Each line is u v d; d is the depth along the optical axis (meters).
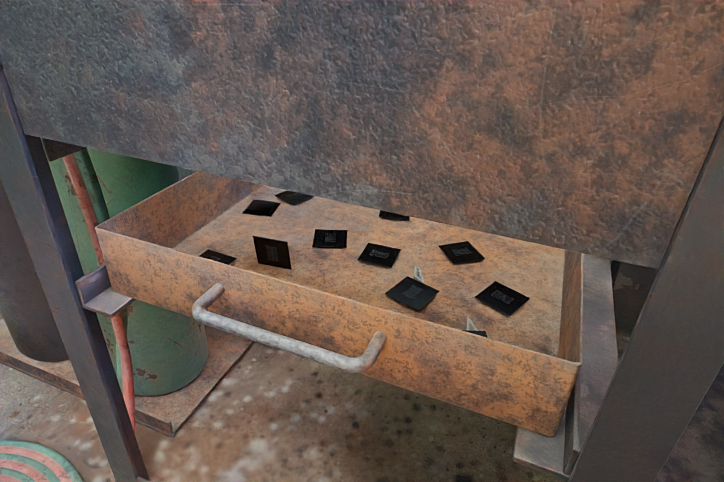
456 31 0.210
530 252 0.535
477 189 0.240
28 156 0.363
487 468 0.791
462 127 0.228
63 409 0.866
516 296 0.457
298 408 0.883
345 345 0.366
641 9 0.181
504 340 0.411
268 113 0.266
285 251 0.477
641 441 0.267
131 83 0.294
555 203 0.228
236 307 0.395
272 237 0.546
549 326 0.428
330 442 0.824
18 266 0.826
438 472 0.782
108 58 0.292
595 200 0.221
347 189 0.270
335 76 0.241
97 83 0.305
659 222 0.214
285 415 0.869
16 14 0.304
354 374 0.958
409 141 0.242
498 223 0.244
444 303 0.452
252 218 0.584
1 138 0.362
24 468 0.750
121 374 0.723
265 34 0.245
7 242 0.800
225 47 0.257
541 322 0.432
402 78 0.229
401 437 0.837
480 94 0.218
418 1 0.210
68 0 0.283
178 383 0.884
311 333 0.375
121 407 0.570
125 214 0.448
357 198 0.270
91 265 0.732
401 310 0.441
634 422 0.263
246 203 0.617
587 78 0.199
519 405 0.328
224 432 0.835
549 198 0.228
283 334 0.388
